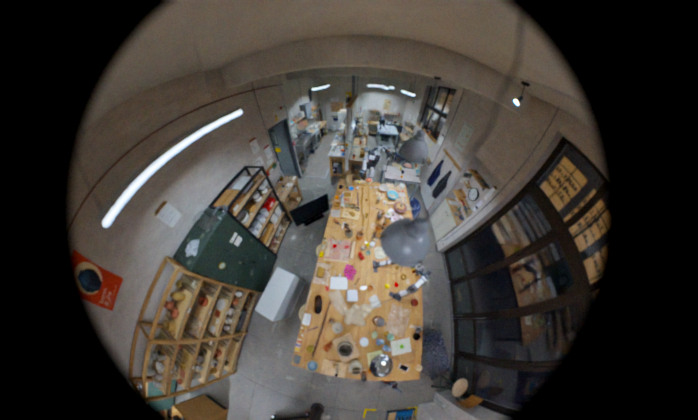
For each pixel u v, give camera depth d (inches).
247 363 54.76
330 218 99.76
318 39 33.33
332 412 36.66
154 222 30.49
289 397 42.58
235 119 64.25
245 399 35.12
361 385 49.92
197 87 34.55
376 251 81.92
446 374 41.47
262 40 26.32
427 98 146.43
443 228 105.41
